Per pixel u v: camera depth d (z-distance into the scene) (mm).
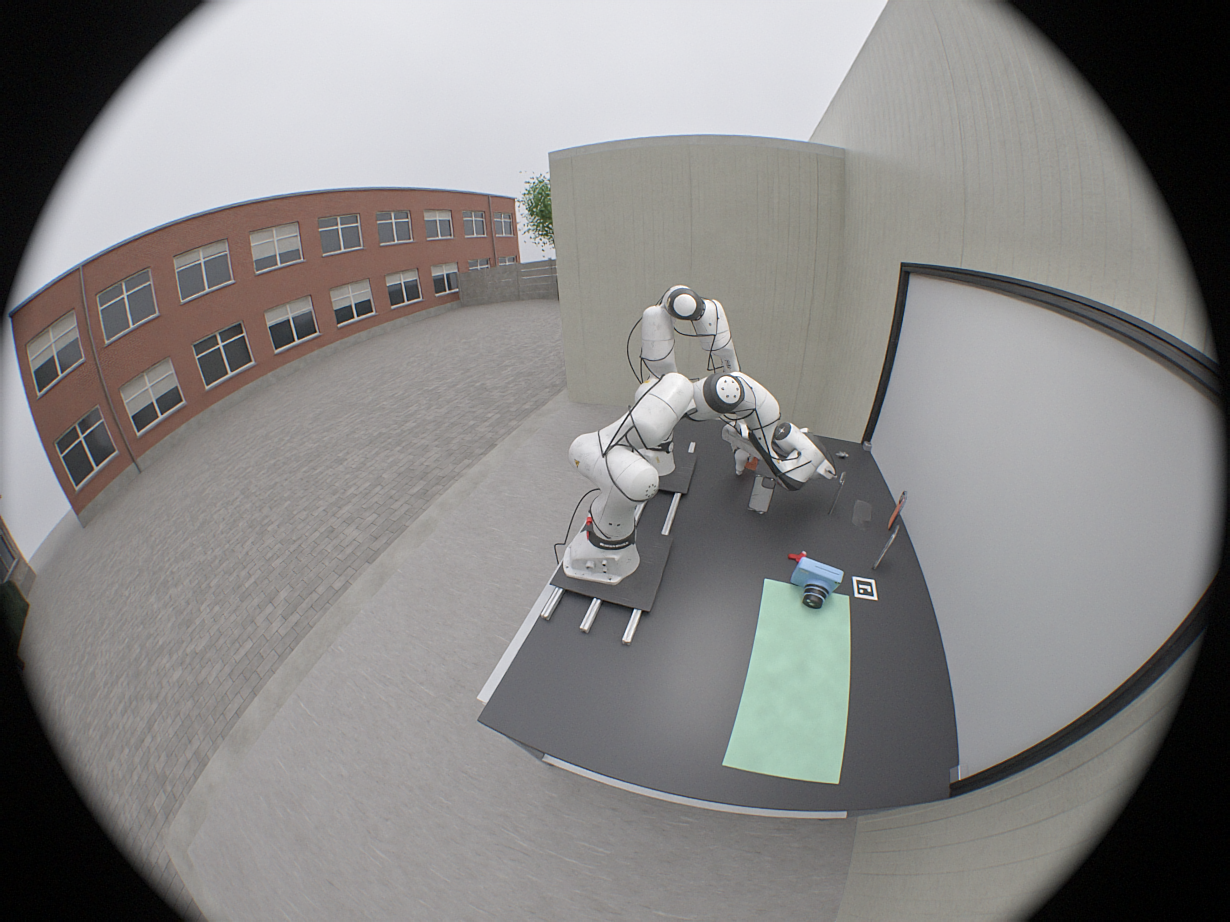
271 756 770
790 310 2616
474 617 1661
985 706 345
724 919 428
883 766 413
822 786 427
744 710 618
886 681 587
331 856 480
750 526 1120
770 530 1095
